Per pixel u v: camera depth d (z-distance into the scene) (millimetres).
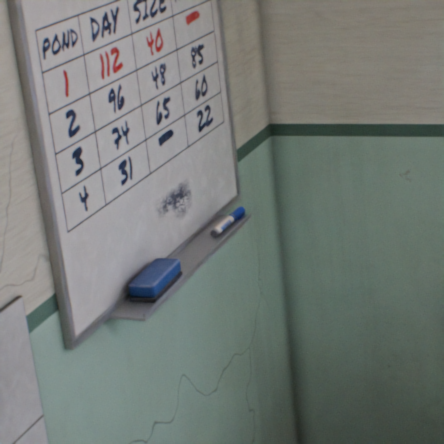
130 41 1876
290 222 2625
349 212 2558
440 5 2312
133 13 1883
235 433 2421
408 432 2704
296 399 2795
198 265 1995
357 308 2638
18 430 1599
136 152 1911
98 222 1794
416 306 2576
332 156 2525
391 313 2608
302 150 2548
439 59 2353
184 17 2075
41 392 1672
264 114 2521
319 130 2515
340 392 2738
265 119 2528
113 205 1840
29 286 1632
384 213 2525
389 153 2470
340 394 2740
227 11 2298
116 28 1829
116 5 1826
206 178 2196
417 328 2595
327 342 2702
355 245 2581
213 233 2130
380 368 2671
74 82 1709
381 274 2582
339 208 2564
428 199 2473
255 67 2458
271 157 2574
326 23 2420
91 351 1811
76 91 1715
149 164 1959
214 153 2229
